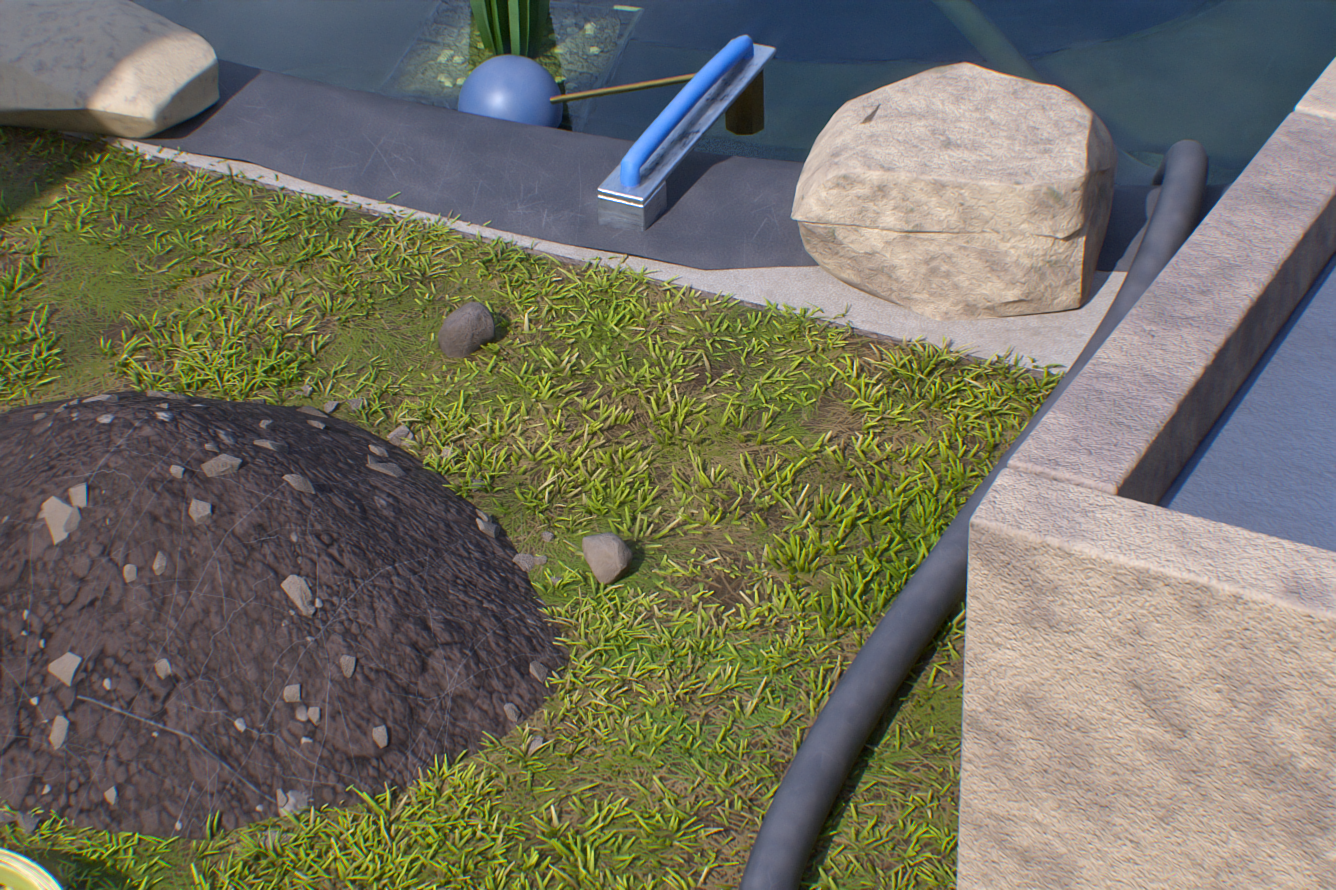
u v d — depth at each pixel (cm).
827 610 200.9
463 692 192.7
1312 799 156.5
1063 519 156.1
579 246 235.8
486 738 191.8
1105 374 169.1
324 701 189.5
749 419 217.6
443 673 192.8
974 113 227.5
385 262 234.5
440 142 247.4
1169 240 226.5
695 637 199.2
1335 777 155.0
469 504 210.3
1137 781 161.2
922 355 222.5
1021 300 224.4
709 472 213.0
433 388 221.9
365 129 249.4
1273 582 151.7
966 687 162.9
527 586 203.4
